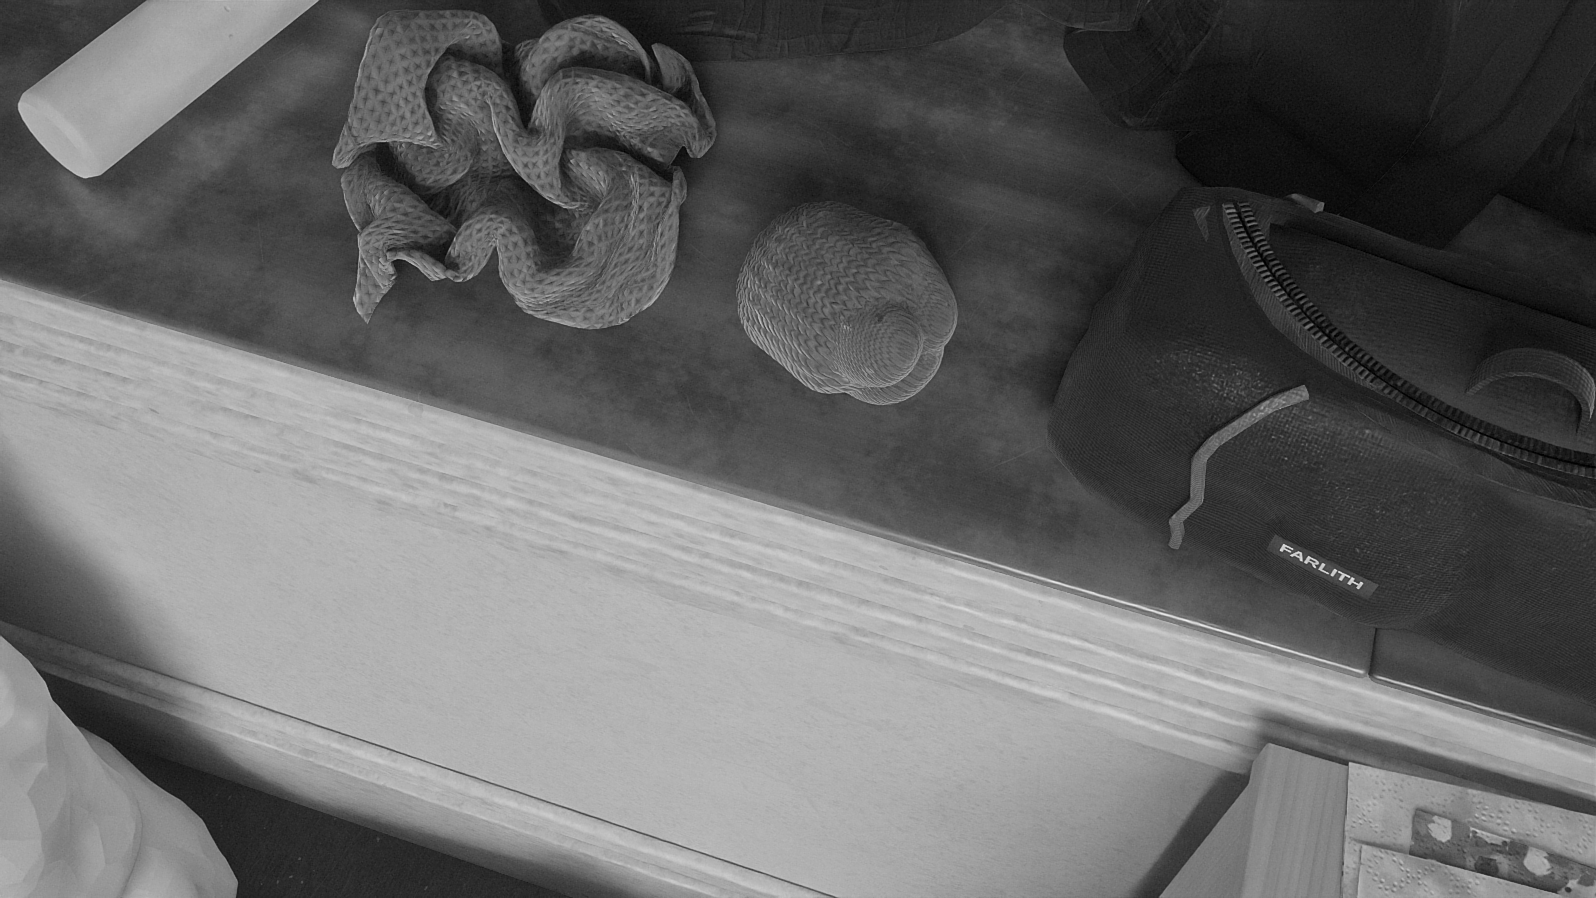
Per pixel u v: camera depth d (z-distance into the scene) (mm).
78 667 1098
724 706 788
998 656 595
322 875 1182
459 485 627
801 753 809
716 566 610
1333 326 500
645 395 605
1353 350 496
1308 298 507
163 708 1101
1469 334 487
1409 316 493
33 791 843
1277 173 658
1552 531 476
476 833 1102
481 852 1145
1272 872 529
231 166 663
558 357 614
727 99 684
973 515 579
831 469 589
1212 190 530
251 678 1024
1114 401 528
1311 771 548
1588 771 544
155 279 632
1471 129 646
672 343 618
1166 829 736
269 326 621
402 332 620
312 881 1179
